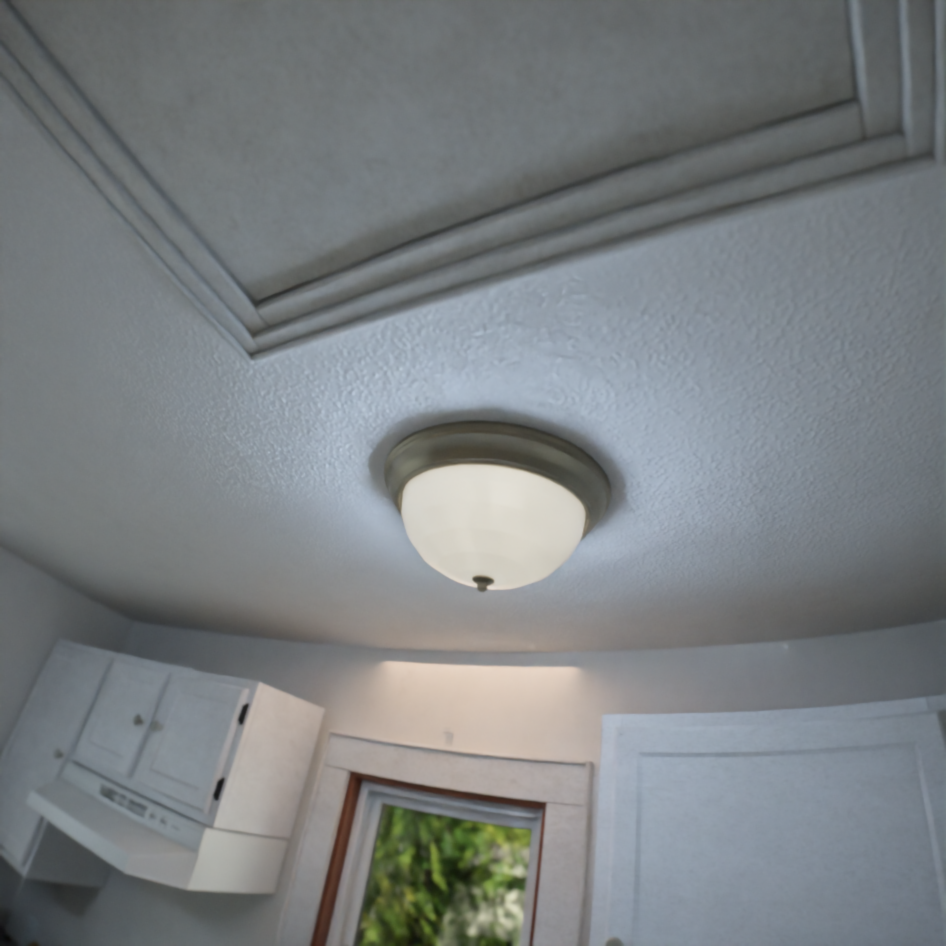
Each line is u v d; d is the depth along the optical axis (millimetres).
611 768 852
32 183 489
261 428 752
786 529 740
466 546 644
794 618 992
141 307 605
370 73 374
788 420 570
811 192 361
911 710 684
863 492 647
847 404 536
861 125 326
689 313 488
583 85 357
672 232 410
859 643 1007
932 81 287
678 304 483
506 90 369
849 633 1031
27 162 469
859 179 345
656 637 1158
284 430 745
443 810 1229
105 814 1141
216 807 1107
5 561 1787
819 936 532
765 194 374
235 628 1790
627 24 321
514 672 1352
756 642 1121
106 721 1439
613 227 421
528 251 451
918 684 890
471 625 1260
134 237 500
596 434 641
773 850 641
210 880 1013
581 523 689
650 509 747
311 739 1428
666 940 615
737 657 1122
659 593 965
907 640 957
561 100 368
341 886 1141
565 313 514
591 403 602
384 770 1282
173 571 1402
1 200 511
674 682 1152
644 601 1003
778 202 373
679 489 700
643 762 825
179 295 579
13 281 608
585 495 675
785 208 394
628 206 412
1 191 501
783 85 328
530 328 535
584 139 386
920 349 464
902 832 572
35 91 396
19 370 767
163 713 1364
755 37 309
